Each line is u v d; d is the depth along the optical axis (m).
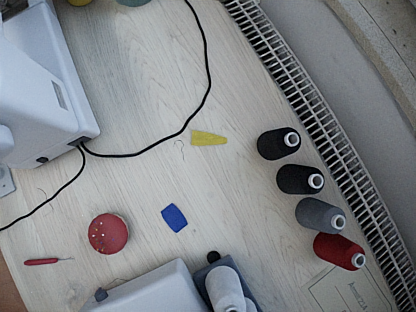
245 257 0.412
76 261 0.404
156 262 0.408
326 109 0.544
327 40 0.491
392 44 0.349
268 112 0.493
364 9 0.367
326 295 0.385
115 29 0.546
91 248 0.413
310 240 0.420
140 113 0.490
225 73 0.517
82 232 0.421
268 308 0.382
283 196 0.445
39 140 0.336
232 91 0.506
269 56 0.633
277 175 0.442
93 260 0.406
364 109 0.474
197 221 0.432
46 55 0.434
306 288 0.391
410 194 0.425
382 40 0.350
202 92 0.504
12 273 0.389
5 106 0.222
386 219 0.468
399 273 0.423
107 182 0.450
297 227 0.428
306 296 0.387
